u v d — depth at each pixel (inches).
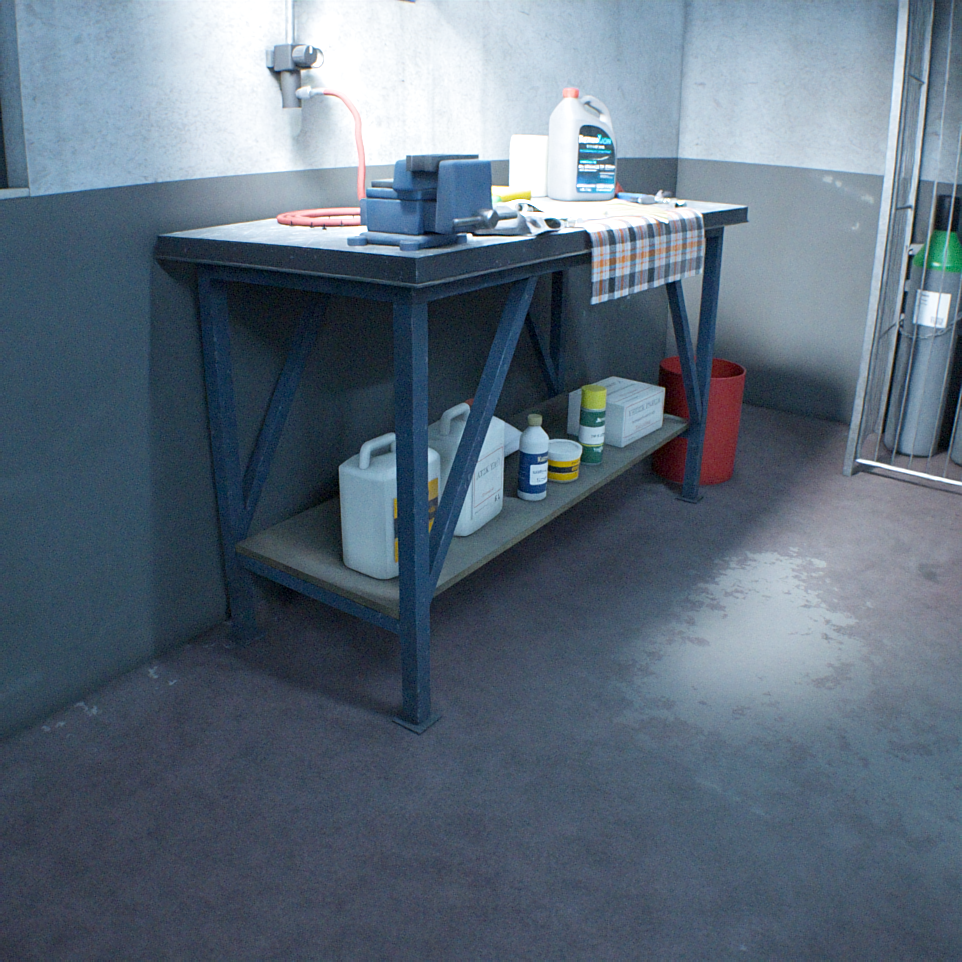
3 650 61.21
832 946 45.80
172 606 74.25
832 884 50.25
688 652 75.39
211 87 64.45
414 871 52.41
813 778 59.63
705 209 86.63
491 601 83.75
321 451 85.43
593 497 106.87
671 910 49.16
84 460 63.79
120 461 66.54
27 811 55.51
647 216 74.00
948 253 109.75
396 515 65.55
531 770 61.41
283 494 82.49
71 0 53.03
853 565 90.10
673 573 88.88
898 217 119.63
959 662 72.48
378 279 51.94
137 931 46.94
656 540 95.95
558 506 80.24
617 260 68.46
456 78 88.02
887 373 126.68
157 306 65.93
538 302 111.87
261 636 77.23
